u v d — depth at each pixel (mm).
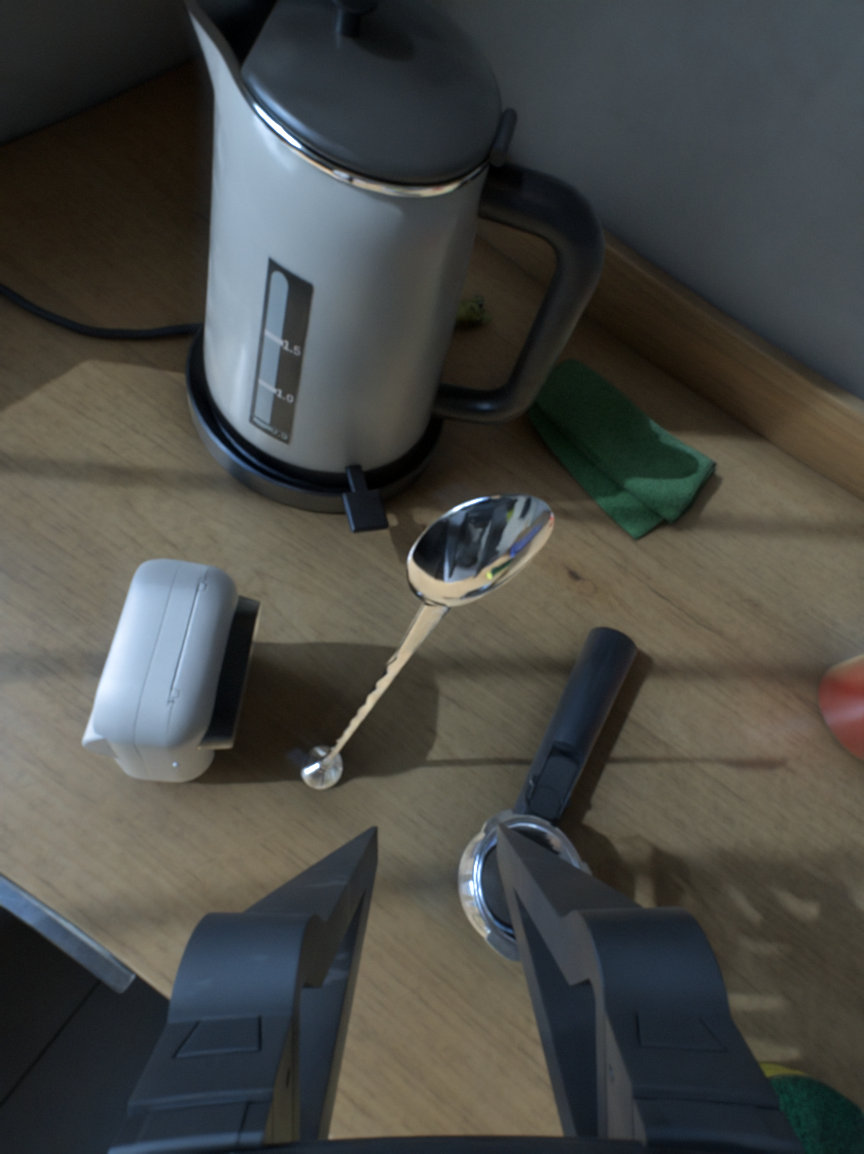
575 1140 96
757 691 489
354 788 386
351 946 157
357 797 384
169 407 459
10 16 479
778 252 522
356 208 291
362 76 287
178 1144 93
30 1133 989
